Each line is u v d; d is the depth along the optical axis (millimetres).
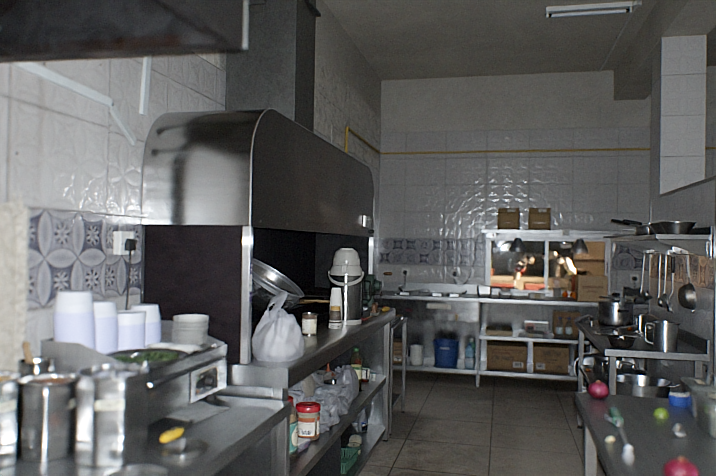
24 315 1793
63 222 1947
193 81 2829
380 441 4470
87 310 1853
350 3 4866
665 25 4457
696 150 4514
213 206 2364
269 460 2305
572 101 6638
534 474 3869
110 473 1495
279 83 2999
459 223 6897
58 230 1926
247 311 2326
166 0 1186
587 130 6600
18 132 1760
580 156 6613
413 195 7019
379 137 7050
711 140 6323
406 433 4673
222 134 2387
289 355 2387
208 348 2234
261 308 3030
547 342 6651
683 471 1368
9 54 1564
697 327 3635
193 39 1447
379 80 7020
